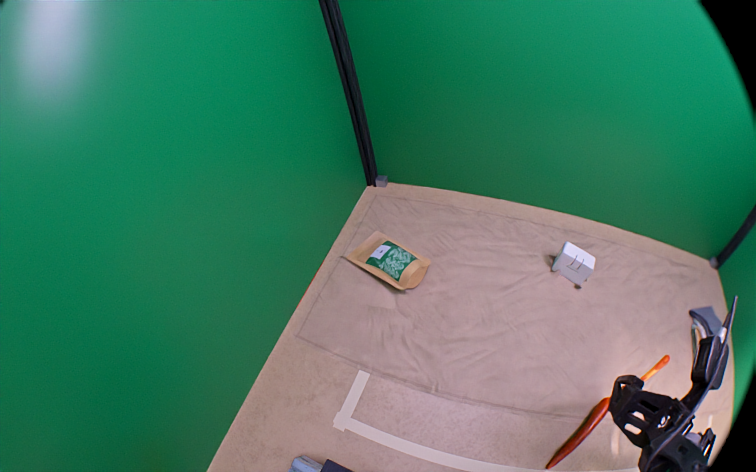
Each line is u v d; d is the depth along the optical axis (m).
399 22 0.353
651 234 0.344
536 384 0.302
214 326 0.328
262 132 0.342
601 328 0.306
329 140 0.508
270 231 0.409
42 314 0.102
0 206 0.055
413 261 0.473
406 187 0.694
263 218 0.388
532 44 0.269
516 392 0.307
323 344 0.457
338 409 0.370
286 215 0.439
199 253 0.290
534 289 0.411
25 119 0.060
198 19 0.182
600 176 0.368
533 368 0.322
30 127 0.069
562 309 0.365
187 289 0.279
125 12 0.103
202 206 0.281
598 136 0.313
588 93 0.268
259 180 0.362
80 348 0.141
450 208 0.603
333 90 0.474
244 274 0.372
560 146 0.388
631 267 0.341
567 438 0.217
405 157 0.627
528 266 0.446
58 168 0.110
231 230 0.333
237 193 0.329
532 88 0.336
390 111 0.536
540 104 0.350
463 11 0.285
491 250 0.497
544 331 0.354
